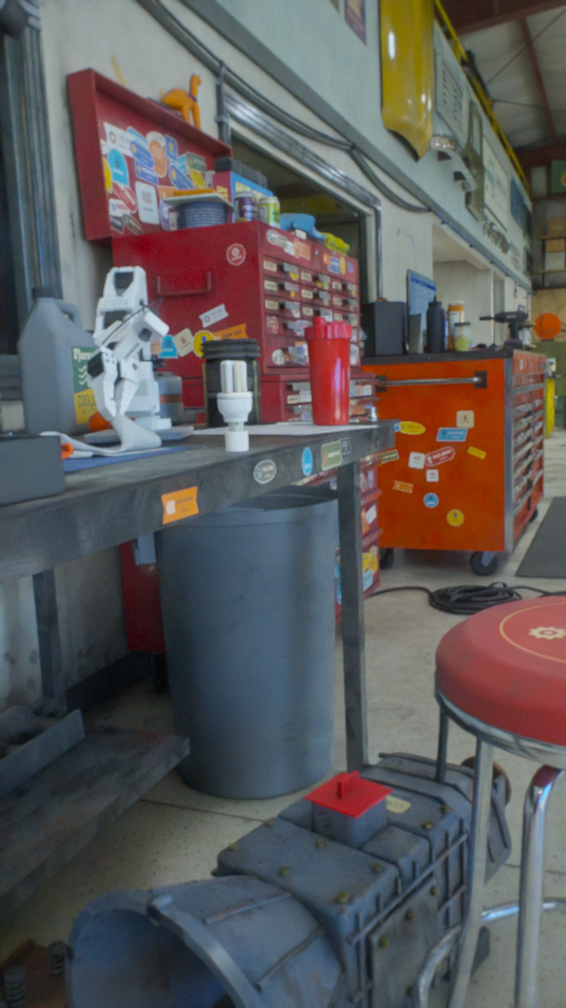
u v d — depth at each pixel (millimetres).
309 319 2561
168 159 2835
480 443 3761
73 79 2324
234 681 1860
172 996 1117
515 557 4319
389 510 3973
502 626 860
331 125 4455
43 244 2247
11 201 2214
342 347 1469
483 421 3741
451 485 3841
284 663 1869
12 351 2289
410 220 6245
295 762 1924
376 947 1035
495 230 10080
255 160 5308
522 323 11564
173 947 1122
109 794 1552
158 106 2633
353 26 4826
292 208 6822
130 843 1757
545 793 737
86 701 2490
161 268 2310
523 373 4027
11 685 2184
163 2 2849
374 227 5375
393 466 3932
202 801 1922
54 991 1229
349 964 1016
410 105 5551
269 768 1902
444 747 1320
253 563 1801
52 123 2304
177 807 1899
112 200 2507
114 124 2533
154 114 2687
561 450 10006
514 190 11785
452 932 1035
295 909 1023
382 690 2557
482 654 786
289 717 1897
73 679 2435
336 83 4563
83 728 1862
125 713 2463
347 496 1695
